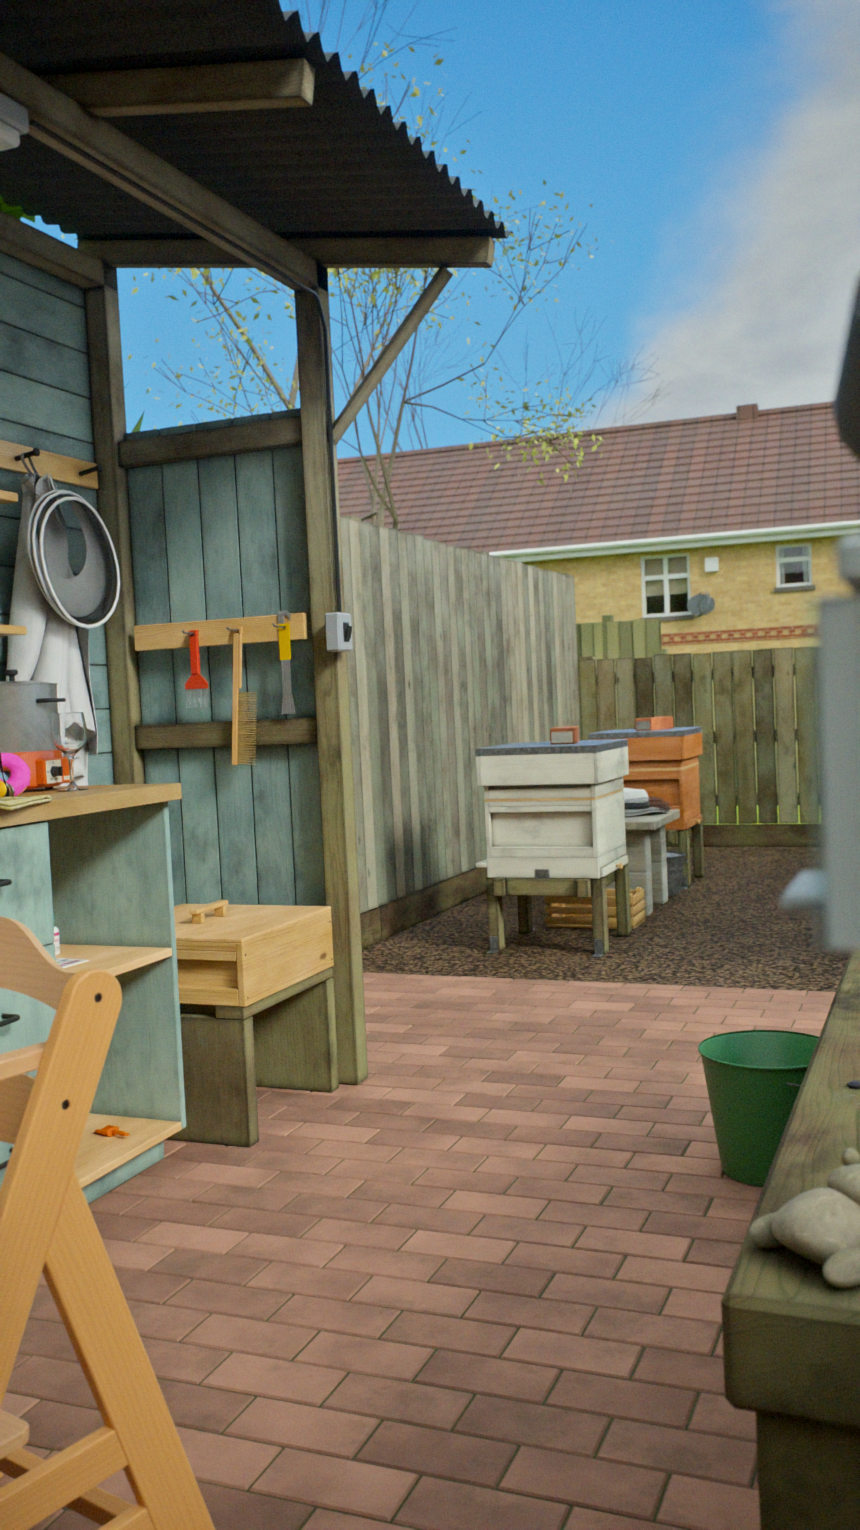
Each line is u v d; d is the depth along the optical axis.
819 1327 1.063
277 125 2.632
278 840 3.536
